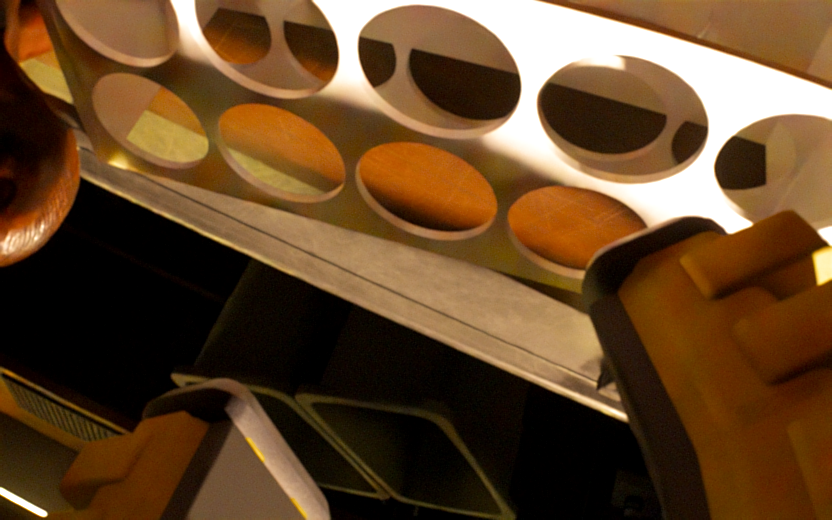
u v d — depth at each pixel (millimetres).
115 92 230
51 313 2287
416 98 243
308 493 78
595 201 325
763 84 142
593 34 146
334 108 187
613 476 2073
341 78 177
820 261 51
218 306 1953
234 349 1329
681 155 288
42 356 2216
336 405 1313
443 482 1553
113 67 197
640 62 205
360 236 449
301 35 294
